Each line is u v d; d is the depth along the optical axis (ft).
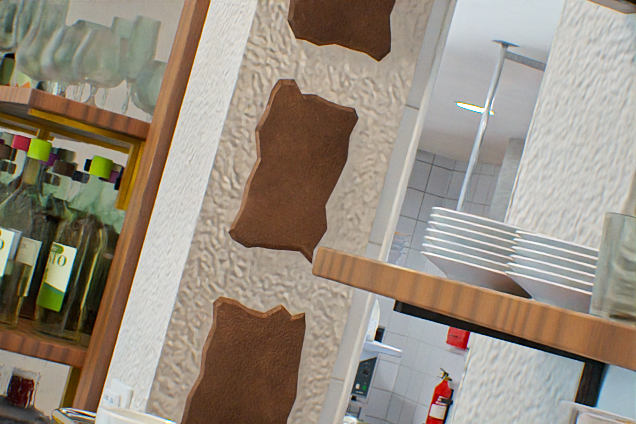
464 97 29.565
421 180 43.430
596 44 5.617
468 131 35.327
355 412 43.273
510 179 33.790
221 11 8.935
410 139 8.876
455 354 41.185
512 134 33.513
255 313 8.614
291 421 8.741
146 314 8.782
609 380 5.156
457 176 43.334
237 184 8.546
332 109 8.665
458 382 40.730
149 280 8.871
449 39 22.088
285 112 8.567
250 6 8.572
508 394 5.554
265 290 8.639
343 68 8.696
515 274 4.525
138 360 8.715
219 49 8.815
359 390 40.992
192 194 8.628
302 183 8.626
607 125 5.438
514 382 5.541
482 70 24.158
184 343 8.512
